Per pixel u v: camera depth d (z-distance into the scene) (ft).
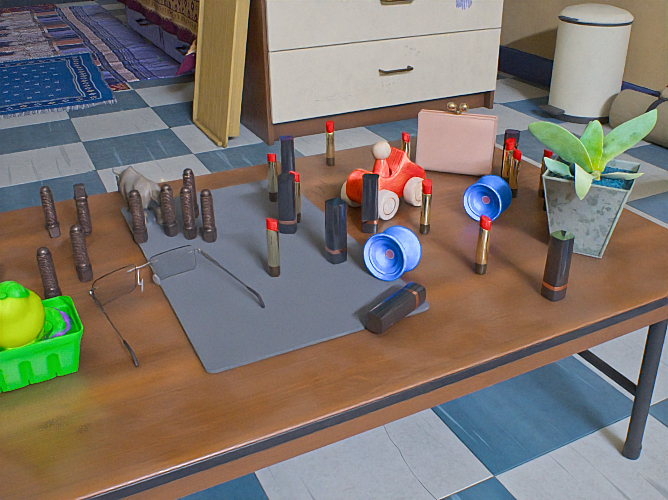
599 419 3.463
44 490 1.690
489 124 3.372
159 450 1.816
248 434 1.870
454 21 7.527
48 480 1.720
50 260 2.377
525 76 9.638
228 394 2.020
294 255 2.752
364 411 1.994
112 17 14.902
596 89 7.602
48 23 14.428
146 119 8.122
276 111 7.023
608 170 2.767
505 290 2.525
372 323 2.260
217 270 2.650
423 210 2.887
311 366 2.136
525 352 2.225
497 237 2.907
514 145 3.373
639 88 7.930
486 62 7.958
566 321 2.340
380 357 2.173
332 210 2.575
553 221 2.737
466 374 2.134
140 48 11.823
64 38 12.825
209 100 7.452
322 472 3.175
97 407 1.970
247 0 6.650
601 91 7.615
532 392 3.662
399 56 7.401
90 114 8.350
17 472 1.743
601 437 3.348
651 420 3.447
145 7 10.573
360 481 3.123
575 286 2.544
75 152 7.127
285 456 2.048
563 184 2.617
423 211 2.889
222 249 2.804
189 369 2.127
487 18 7.706
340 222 2.607
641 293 2.494
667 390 3.653
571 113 7.812
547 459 3.225
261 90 7.055
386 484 3.106
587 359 3.296
